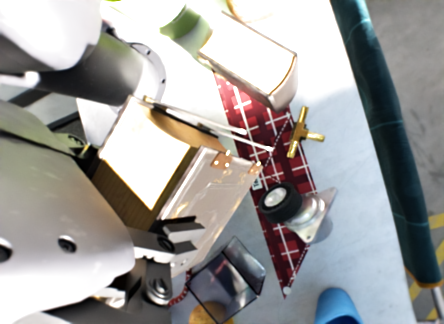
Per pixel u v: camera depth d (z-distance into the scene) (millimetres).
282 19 417
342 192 410
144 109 155
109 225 95
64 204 85
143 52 467
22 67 207
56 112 1658
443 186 1058
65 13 187
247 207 447
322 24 403
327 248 420
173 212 142
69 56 205
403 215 479
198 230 158
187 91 462
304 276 431
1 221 62
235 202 234
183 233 144
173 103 470
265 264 445
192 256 156
